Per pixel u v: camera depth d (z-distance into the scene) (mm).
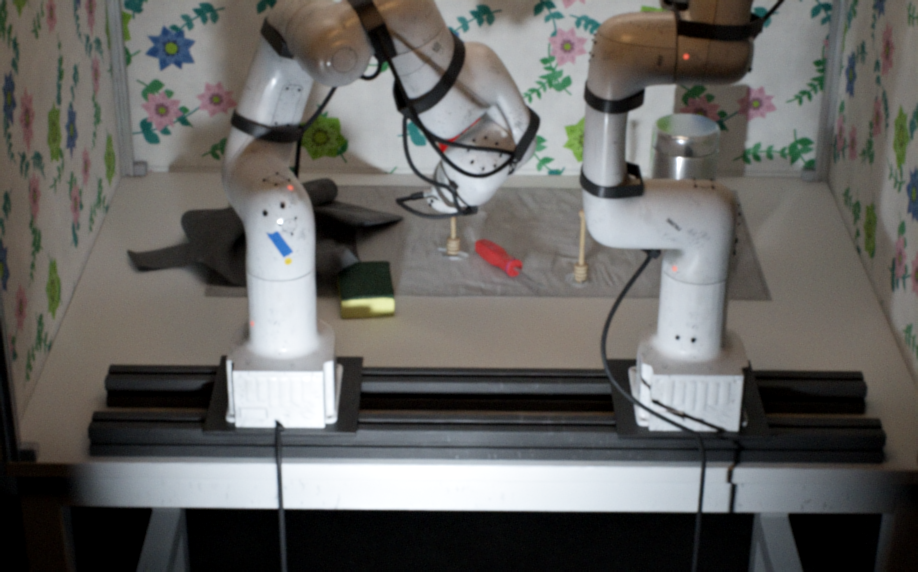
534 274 2516
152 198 2736
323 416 2066
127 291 2467
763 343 2347
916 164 2259
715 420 2064
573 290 2473
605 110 1922
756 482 2093
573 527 3407
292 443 2095
